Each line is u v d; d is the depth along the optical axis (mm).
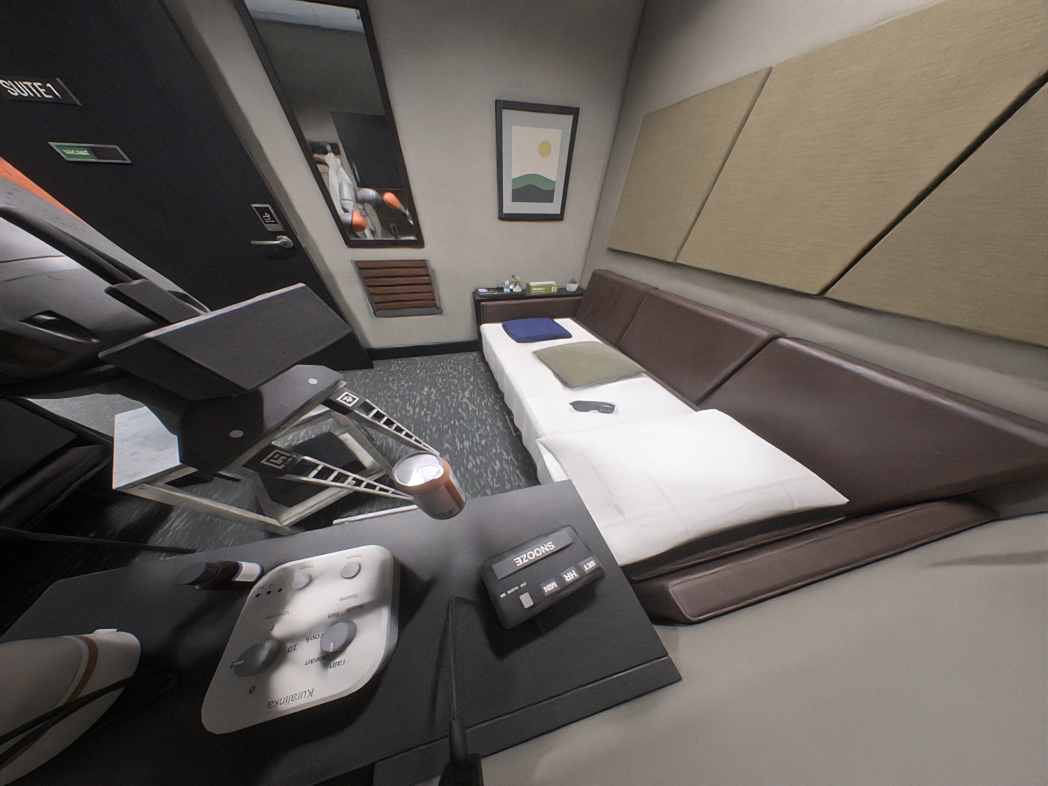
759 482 653
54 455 833
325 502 955
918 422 596
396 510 467
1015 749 116
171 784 206
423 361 2180
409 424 1557
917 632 228
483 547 352
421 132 1226
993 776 109
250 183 1128
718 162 920
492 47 1081
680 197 1080
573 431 873
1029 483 541
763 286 904
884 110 585
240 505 1127
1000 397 550
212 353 89
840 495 690
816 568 479
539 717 236
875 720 151
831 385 721
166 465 563
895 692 168
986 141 491
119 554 965
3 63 820
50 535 711
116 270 85
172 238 1224
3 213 70
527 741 227
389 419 237
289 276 1439
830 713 165
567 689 250
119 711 235
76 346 109
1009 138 471
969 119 501
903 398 611
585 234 1759
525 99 1216
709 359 1034
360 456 1114
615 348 1535
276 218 1222
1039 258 470
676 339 1164
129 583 313
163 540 1007
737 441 764
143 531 1033
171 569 326
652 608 505
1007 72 461
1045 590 238
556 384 1202
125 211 1125
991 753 117
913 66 542
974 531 525
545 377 1249
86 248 80
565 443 825
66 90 873
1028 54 443
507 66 1129
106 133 958
